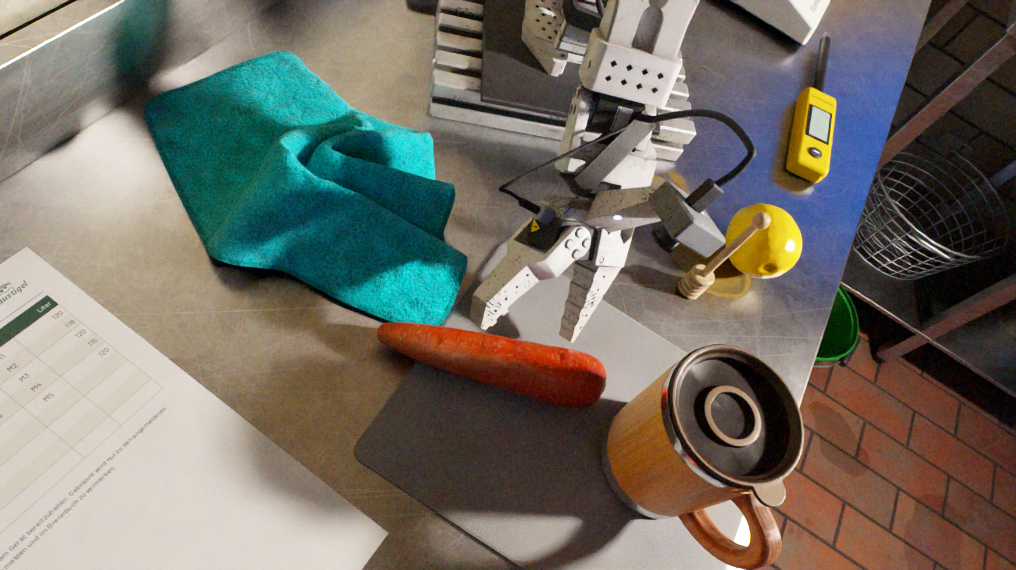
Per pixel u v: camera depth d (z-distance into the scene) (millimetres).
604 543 417
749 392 379
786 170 645
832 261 599
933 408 1718
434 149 541
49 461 361
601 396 468
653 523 432
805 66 742
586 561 409
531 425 443
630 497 417
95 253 425
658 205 364
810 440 1573
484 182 538
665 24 376
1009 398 1807
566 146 410
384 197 455
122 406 385
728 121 364
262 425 400
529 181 551
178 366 404
